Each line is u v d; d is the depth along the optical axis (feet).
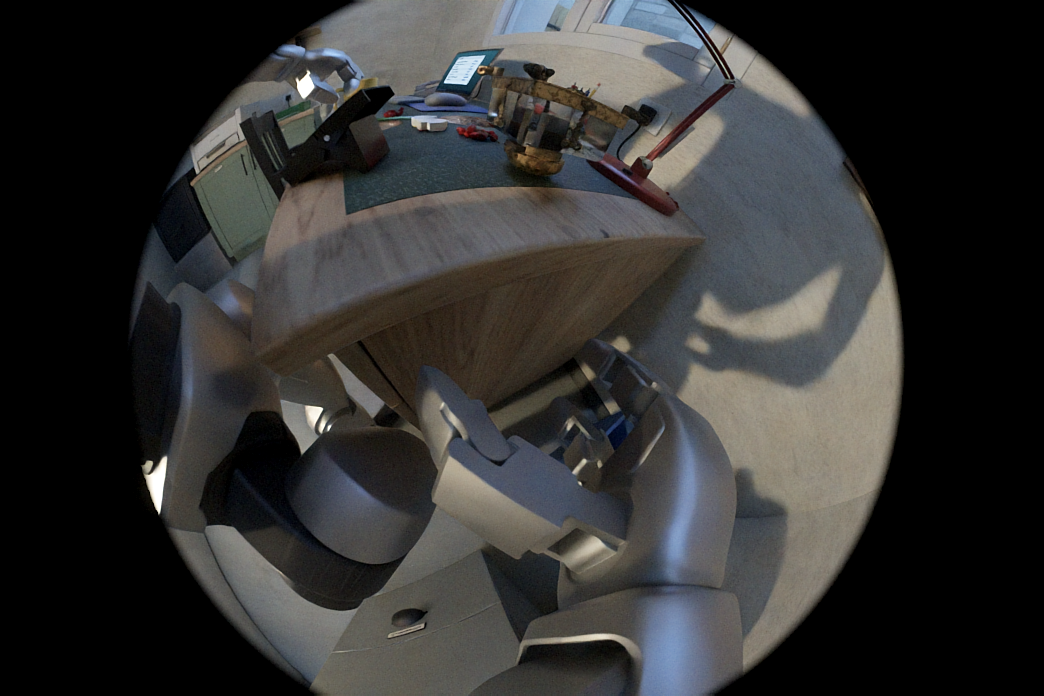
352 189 0.326
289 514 0.179
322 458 0.269
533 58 0.999
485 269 0.346
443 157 0.467
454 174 0.424
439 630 0.672
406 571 1.606
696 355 1.531
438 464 0.237
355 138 0.270
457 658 0.419
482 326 0.643
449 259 0.301
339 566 0.181
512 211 0.399
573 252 0.445
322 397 0.922
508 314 0.671
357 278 0.249
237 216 1.457
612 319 2.031
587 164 0.790
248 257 2.321
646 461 0.209
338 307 0.230
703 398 1.577
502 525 0.166
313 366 0.752
